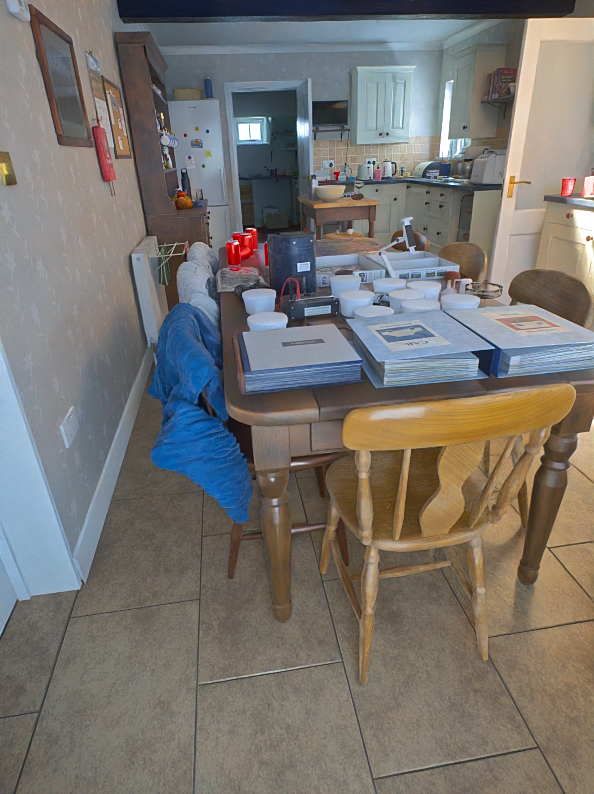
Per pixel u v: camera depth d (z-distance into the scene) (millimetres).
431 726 1180
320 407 1061
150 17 3600
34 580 1557
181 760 1134
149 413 2696
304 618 1468
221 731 1188
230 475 1309
